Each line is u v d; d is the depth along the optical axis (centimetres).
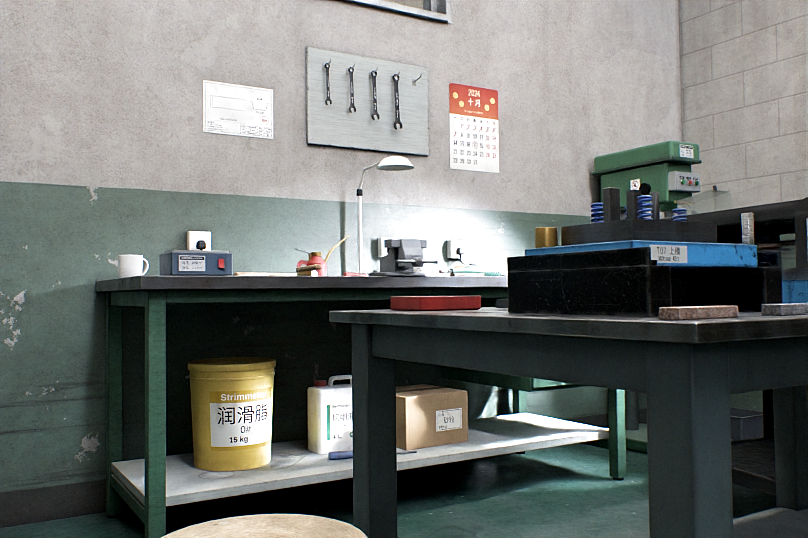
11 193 263.5
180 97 295.6
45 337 267.4
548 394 389.3
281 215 315.9
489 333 104.0
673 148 363.0
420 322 111.8
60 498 268.0
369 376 132.5
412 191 350.4
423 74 354.2
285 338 314.8
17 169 264.8
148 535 213.5
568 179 402.3
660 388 77.7
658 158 368.5
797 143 390.0
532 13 393.3
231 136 305.9
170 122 293.2
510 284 109.3
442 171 359.7
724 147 426.8
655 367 78.3
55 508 267.1
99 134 279.4
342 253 330.2
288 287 234.6
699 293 108.0
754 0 411.6
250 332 307.0
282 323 314.4
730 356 79.3
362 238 335.7
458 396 296.0
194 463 259.3
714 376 76.2
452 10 366.3
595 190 412.5
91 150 277.8
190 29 298.7
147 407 215.6
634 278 89.5
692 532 74.3
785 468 200.2
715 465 75.8
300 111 322.2
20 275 264.0
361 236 329.0
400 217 346.5
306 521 109.3
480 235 370.1
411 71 350.7
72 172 274.1
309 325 320.7
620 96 425.5
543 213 392.1
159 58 291.9
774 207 232.6
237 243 305.5
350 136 332.7
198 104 299.3
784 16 396.7
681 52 452.4
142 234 286.2
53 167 270.9
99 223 278.3
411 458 268.4
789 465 199.3
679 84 452.5
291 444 296.0
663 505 77.3
